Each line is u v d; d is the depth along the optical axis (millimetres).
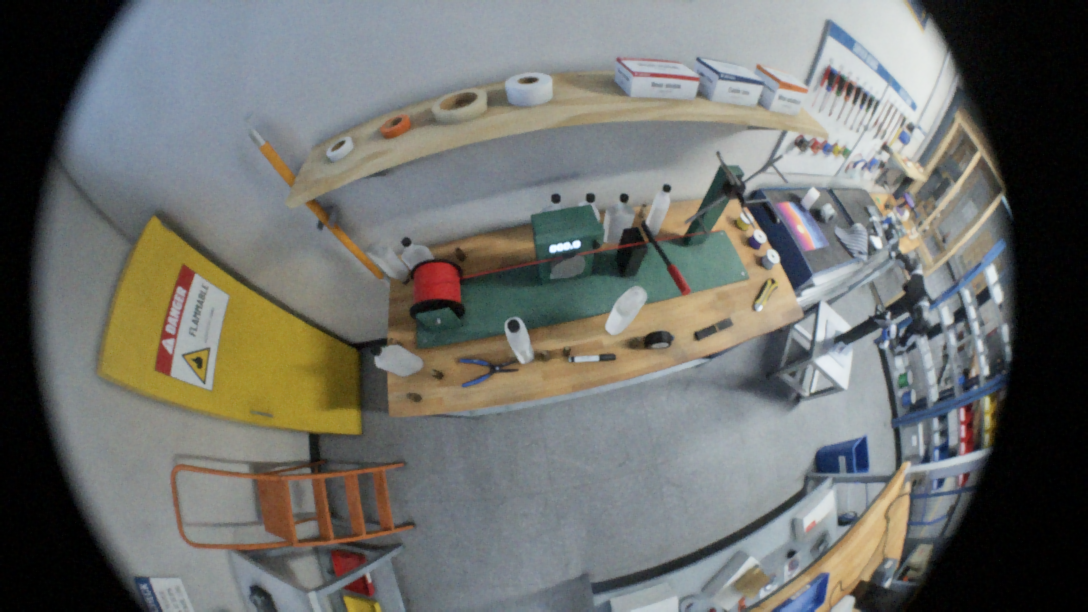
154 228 385
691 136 725
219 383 649
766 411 1327
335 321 1442
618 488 1309
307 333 1292
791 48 361
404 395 796
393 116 527
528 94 439
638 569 1045
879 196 927
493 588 1080
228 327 758
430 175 756
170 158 319
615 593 824
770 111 442
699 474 1257
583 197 944
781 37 343
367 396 1700
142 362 303
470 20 396
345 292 1202
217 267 727
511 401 761
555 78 518
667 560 1038
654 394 1521
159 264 420
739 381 1455
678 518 1158
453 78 514
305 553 943
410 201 826
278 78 357
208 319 654
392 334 891
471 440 1528
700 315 798
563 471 1397
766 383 1407
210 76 240
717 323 771
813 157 737
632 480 1318
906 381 787
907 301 434
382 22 350
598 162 809
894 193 892
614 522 1218
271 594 392
